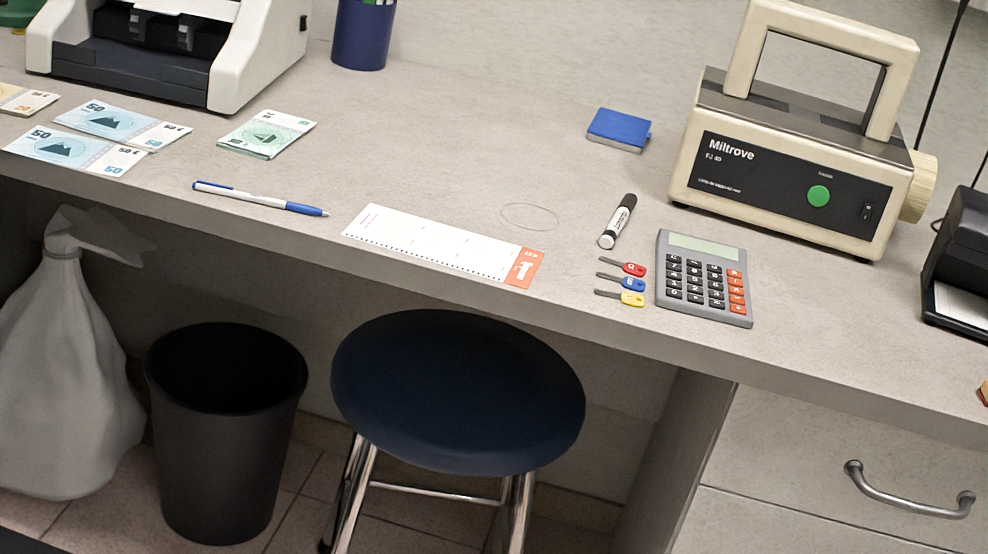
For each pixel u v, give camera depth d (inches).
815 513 42.30
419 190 45.60
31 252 71.26
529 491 51.48
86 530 63.84
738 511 43.06
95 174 41.24
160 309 73.41
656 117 59.36
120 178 41.33
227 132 47.17
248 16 48.63
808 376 38.45
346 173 45.70
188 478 61.69
